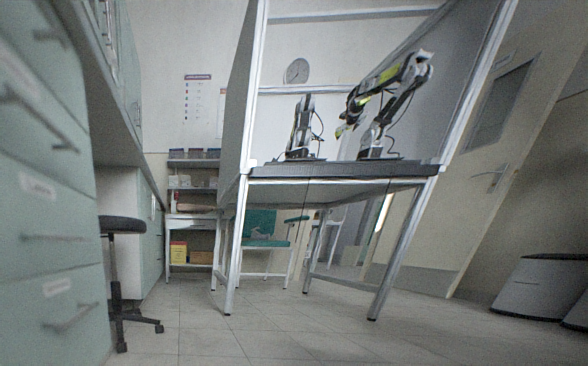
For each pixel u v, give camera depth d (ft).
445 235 6.215
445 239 6.211
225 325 3.884
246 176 3.467
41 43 1.073
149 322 3.380
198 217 6.939
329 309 4.982
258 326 3.859
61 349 1.343
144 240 4.233
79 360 1.593
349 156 5.144
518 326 4.055
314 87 4.889
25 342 1.025
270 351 2.947
